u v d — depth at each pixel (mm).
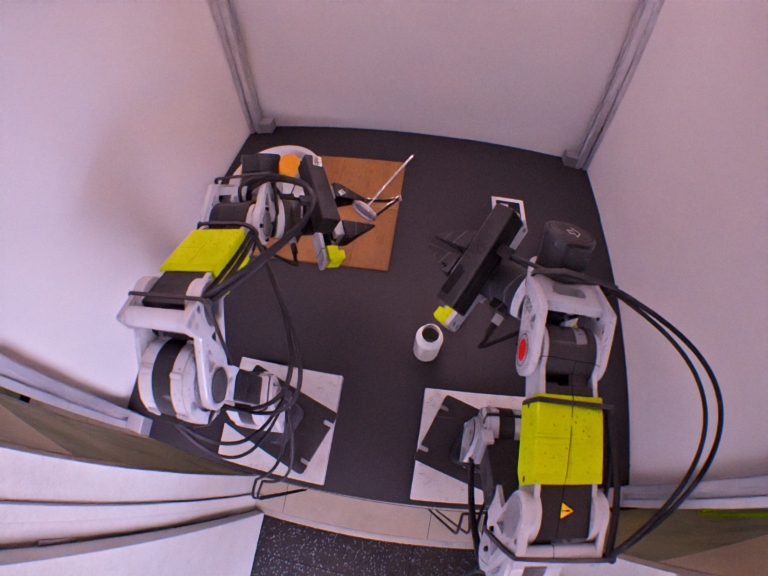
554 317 336
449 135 975
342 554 1160
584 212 843
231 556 920
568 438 247
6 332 317
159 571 535
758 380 284
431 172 902
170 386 259
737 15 271
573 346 282
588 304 296
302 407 594
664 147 535
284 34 739
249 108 931
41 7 248
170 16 513
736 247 353
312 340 683
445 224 817
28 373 331
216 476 923
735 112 328
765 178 288
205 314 273
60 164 382
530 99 808
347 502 1272
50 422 569
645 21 495
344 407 620
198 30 617
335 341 682
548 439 248
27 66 268
